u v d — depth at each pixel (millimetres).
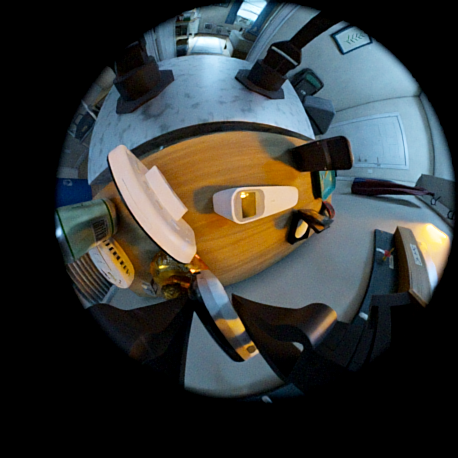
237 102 143
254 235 161
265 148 146
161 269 54
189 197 106
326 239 241
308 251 228
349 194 506
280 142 158
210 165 113
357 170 1065
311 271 159
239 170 133
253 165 141
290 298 111
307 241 271
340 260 142
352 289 57
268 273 196
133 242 53
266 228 171
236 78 108
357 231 189
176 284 54
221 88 110
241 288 160
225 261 143
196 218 114
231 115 148
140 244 62
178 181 95
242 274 165
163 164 79
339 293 69
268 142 146
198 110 111
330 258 167
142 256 62
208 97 108
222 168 122
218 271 139
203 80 76
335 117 942
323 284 110
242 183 138
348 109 563
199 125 130
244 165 135
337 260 148
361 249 124
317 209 257
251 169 141
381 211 168
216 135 107
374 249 87
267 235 175
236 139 122
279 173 166
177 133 119
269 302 114
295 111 231
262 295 134
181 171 95
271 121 195
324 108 330
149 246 73
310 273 155
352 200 404
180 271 67
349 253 142
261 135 138
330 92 413
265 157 148
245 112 160
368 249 105
